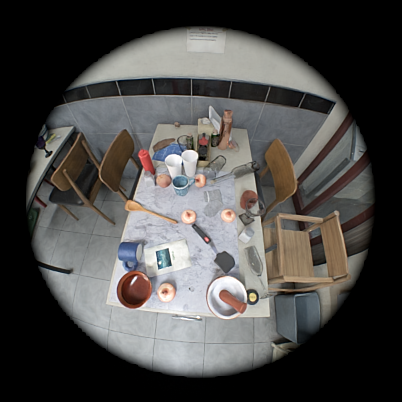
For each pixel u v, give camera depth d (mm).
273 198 1726
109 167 928
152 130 1221
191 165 814
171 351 1026
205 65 804
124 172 1726
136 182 1229
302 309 1070
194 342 1067
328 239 754
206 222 772
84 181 1222
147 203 816
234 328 1122
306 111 975
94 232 1471
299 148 1272
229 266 646
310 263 890
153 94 962
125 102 1010
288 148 1286
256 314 582
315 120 1022
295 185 830
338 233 690
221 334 1100
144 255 686
